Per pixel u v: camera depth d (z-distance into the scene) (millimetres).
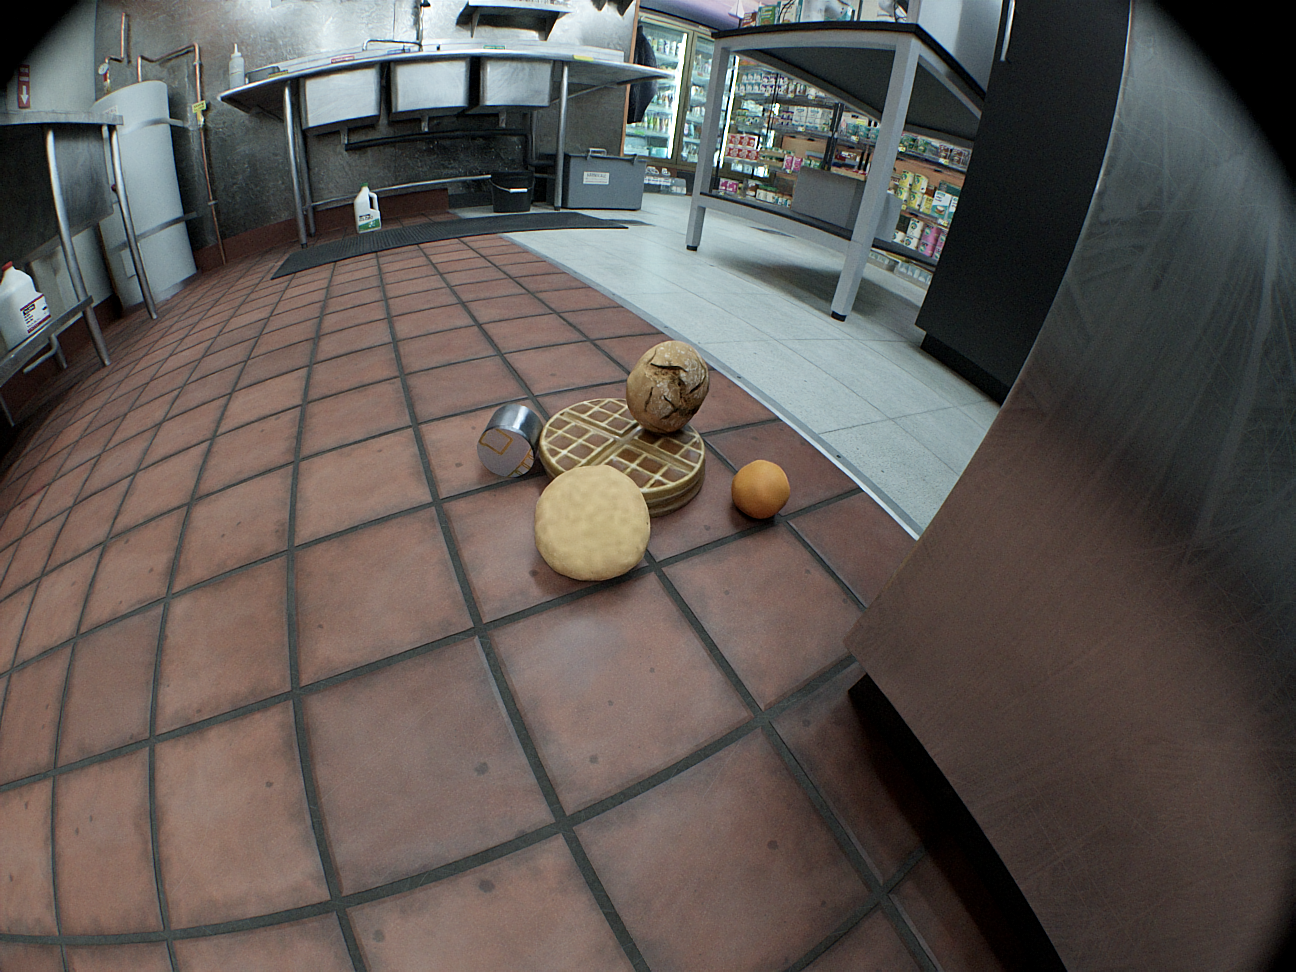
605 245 1355
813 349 831
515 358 657
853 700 324
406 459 472
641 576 392
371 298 884
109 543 342
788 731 305
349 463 462
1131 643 84
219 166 1242
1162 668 73
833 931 210
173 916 147
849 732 306
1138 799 77
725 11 2429
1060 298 80
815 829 256
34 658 221
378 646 320
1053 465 102
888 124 623
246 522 389
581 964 195
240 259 1685
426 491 440
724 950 204
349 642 319
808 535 446
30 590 267
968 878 221
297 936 173
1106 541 89
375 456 473
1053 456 101
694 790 274
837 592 398
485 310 810
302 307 873
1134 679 83
